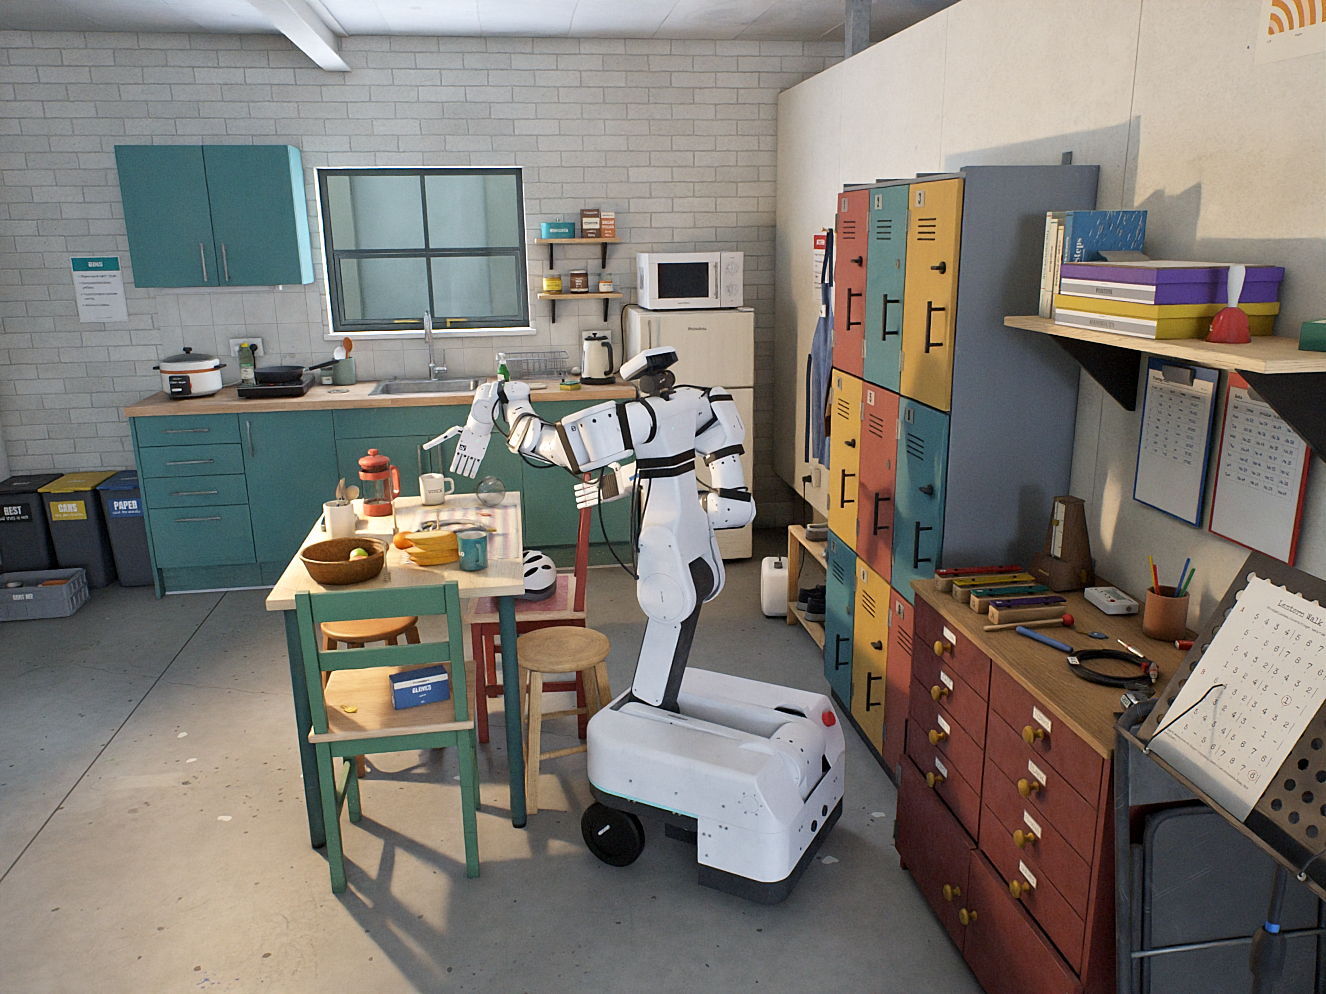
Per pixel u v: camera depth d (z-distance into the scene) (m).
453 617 2.422
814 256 4.630
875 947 2.368
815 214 4.594
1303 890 1.718
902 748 2.882
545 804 2.979
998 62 2.838
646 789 2.540
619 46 4.946
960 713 2.237
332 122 4.839
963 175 2.349
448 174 5.070
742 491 2.694
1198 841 1.677
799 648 4.061
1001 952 2.058
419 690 2.604
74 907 2.549
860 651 3.203
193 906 2.547
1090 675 1.900
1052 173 2.367
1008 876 2.049
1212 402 2.016
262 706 3.625
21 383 4.925
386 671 2.820
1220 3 1.957
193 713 3.579
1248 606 1.465
